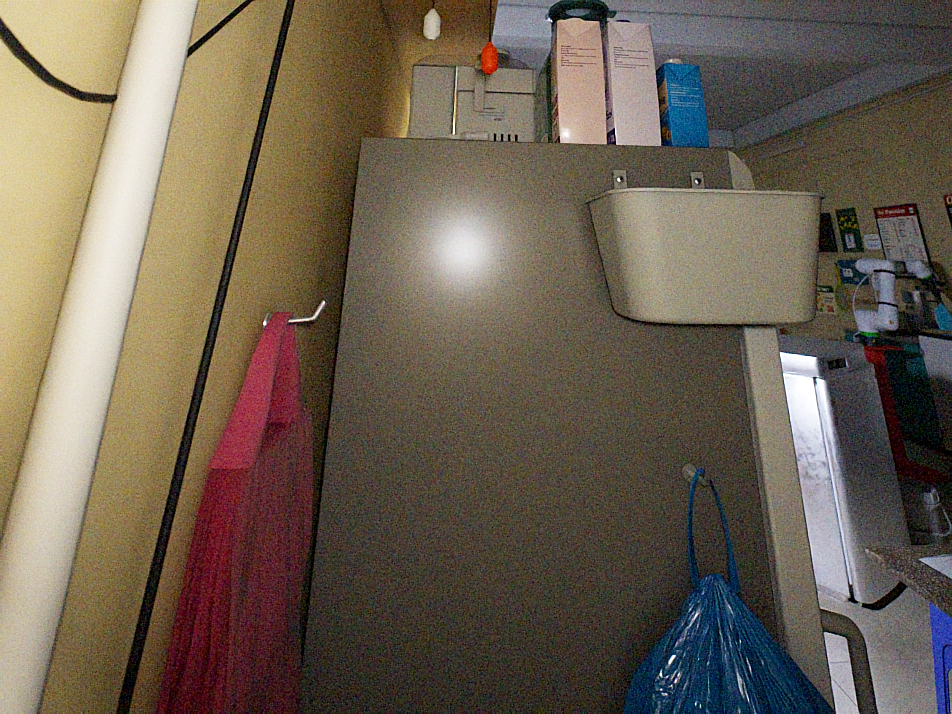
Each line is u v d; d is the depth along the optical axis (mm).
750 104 6502
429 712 488
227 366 379
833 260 5730
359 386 576
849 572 2214
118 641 265
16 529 183
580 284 633
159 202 285
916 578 1144
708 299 498
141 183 227
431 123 976
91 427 201
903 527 2494
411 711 487
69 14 215
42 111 203
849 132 5572
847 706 1694
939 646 1407
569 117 728
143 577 285
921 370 4120
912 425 4180
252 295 421
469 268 629
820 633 534
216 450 367
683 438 585
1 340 189
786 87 5843
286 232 497
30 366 203
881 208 5085
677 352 615
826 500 2319
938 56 4207
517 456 565
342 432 560
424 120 976
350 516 535
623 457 573
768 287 505
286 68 478
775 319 500
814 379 2480
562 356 603
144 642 266
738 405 601
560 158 686
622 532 549
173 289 303
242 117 388
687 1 3928
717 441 586
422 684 495
